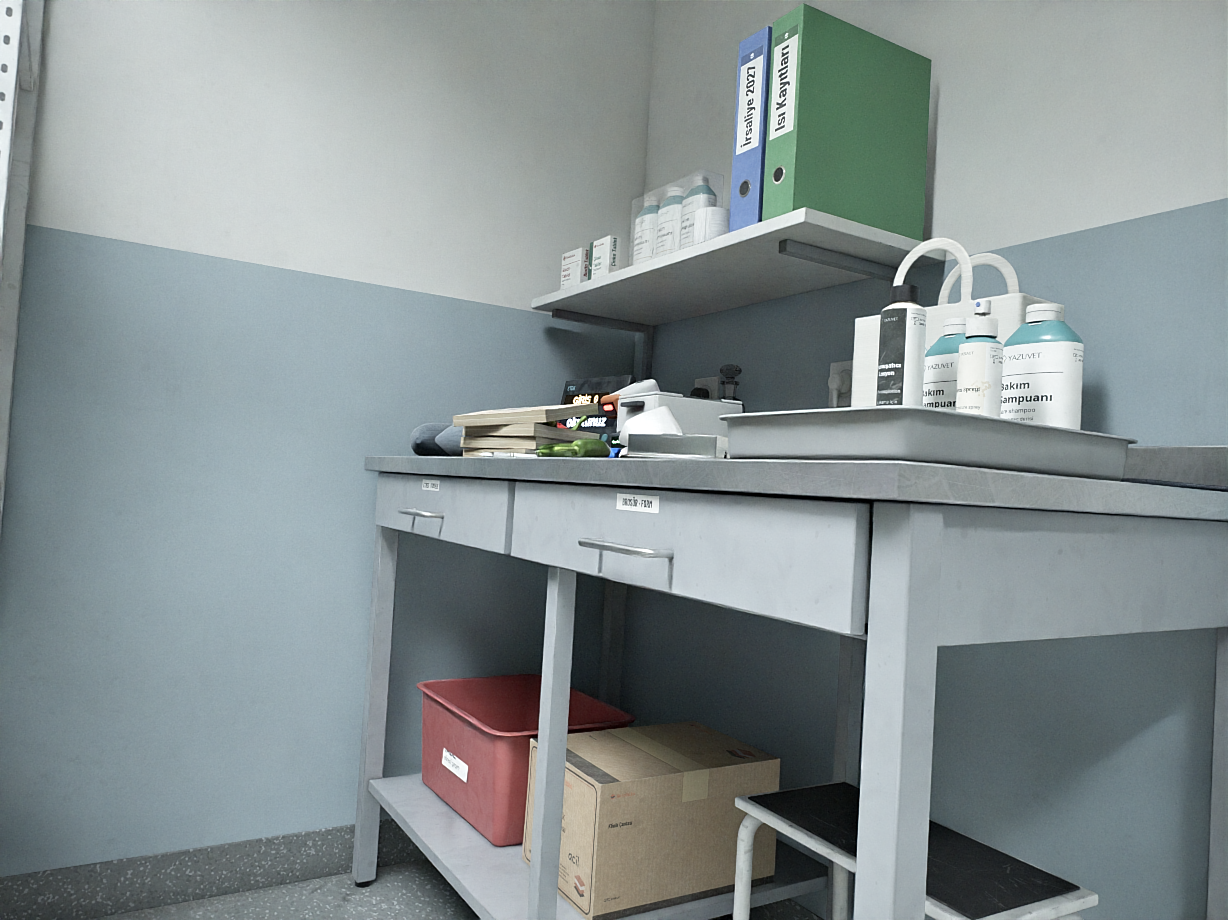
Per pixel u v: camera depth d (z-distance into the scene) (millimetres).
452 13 1974
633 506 972
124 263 1635
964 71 1434
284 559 1786
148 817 1658
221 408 1723
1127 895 1130
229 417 1731
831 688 1586
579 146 2147
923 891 677
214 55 1716
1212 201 1101
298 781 1802
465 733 1601
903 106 1426
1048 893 969
